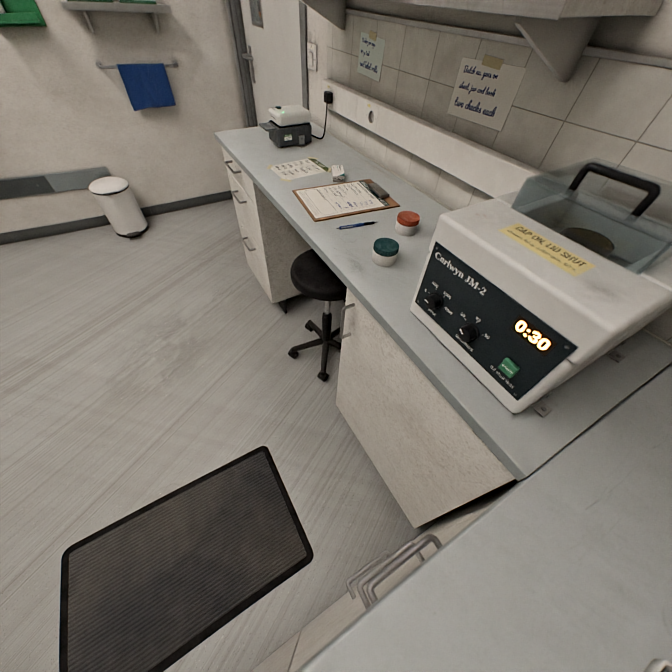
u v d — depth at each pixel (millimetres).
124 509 1187
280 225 1442
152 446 1346
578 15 444
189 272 2129
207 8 1952
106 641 959
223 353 1689
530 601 374
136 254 2240
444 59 846
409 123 981
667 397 569
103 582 1045
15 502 1195
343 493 1253
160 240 2367
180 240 2376
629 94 574
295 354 1654
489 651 345
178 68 2065
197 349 1700
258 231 1450
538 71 677
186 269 2149
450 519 882
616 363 616
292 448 1365
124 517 1169
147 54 1955
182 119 2255
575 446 501
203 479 1264
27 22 1615
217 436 1387
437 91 897
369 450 1196
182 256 2244
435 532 839
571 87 639
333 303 1979
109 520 1163
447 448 681
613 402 558
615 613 372
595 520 433
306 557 1107
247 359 1669
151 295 1966
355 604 644
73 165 2136
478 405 543
